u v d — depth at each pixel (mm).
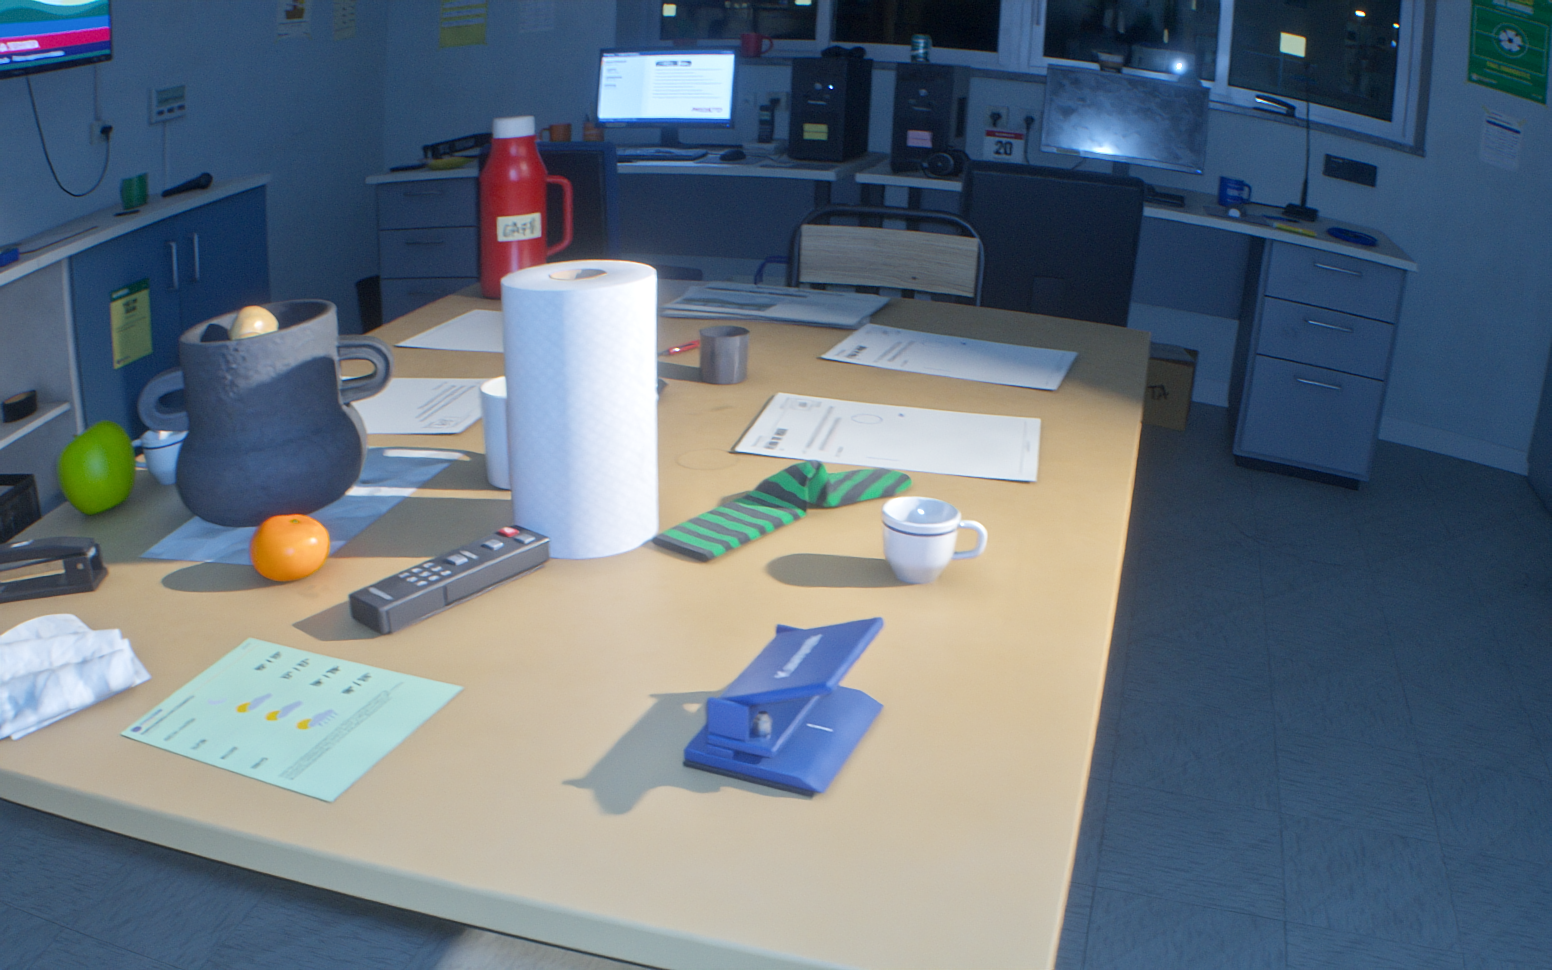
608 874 691
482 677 858
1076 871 1954
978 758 803
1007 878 705
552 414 944
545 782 759
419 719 810
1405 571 3041
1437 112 3267
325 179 3887
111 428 1082
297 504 1054
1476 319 3658
